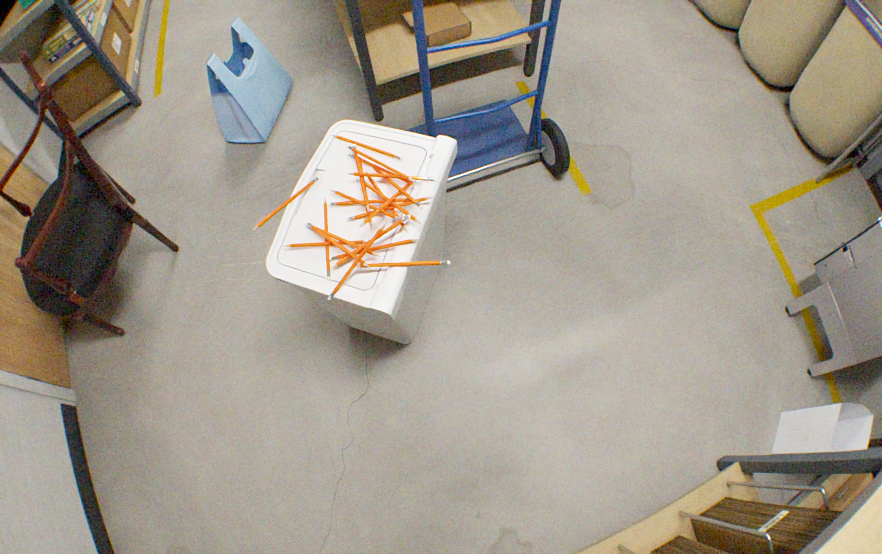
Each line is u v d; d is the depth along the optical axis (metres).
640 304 1.472
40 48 1.419
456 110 1.707
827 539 0.438
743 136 1.674
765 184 1.604
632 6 1.914
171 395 1.414
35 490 0.965
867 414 1.014
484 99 1.720
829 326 1.211
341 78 1.778
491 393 1.405
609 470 1.323
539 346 1.442
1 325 1.061
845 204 1.580
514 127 1.670
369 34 1.571
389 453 1.359
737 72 1.792
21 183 1.308
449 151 0.985
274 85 1.635
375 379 1.425
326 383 1.423
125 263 1.568
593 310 1.471
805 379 1.369
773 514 0.825
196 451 1.358
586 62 1.781
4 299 1.108
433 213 0.995
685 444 1.333
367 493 1.323
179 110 1.785
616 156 1.637
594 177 1.611
